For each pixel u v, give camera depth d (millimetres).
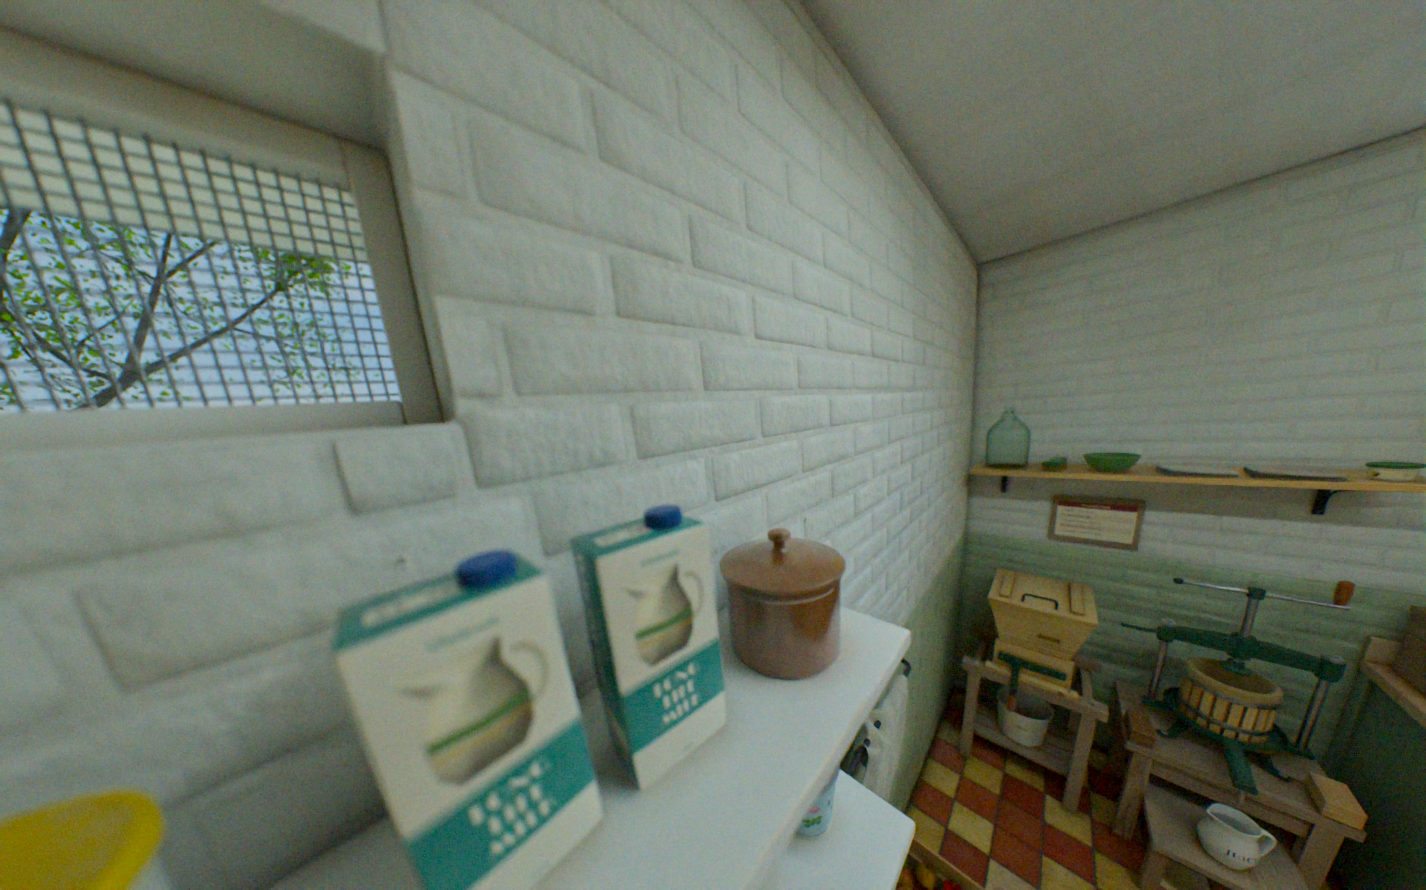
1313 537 1100
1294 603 1150
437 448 243
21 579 139
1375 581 1028
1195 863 1017
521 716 177
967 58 609
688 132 375
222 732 181
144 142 206
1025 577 1611
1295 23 571
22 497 137
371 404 284
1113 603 1509
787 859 403
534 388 288
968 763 1657
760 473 515
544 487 302
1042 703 1603
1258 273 1085
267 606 190
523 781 179
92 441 194
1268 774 1051
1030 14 539
